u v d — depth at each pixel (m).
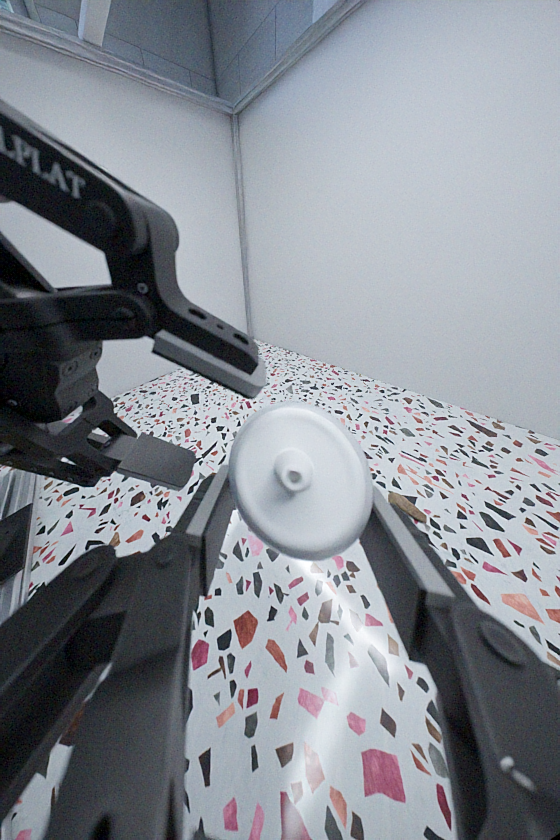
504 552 0.297
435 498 0.359
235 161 0.697
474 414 0.510
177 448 0.115
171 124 0.557
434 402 0.556
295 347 0.881
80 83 0.437
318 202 0.571
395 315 0.548
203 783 0.189
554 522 0.321
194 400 0.663
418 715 0.205
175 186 0.613
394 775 0.184
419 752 0.191
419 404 0.554
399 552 0.052
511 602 0.259
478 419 0.496
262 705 0.216
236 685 0.227
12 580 0.299
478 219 0.387
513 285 0.390
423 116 0.385
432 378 0.550
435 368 0.535
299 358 0.844
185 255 0.707
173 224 0.053
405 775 0.184
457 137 0.367
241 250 0.848
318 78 0.469
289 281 0.755
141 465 0.099
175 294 0.056
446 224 0.417
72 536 0.363
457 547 0.304
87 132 0.467
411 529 0.063
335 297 0.649
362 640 0.243
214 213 0.721
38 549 0.352
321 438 0.059
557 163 0.314
